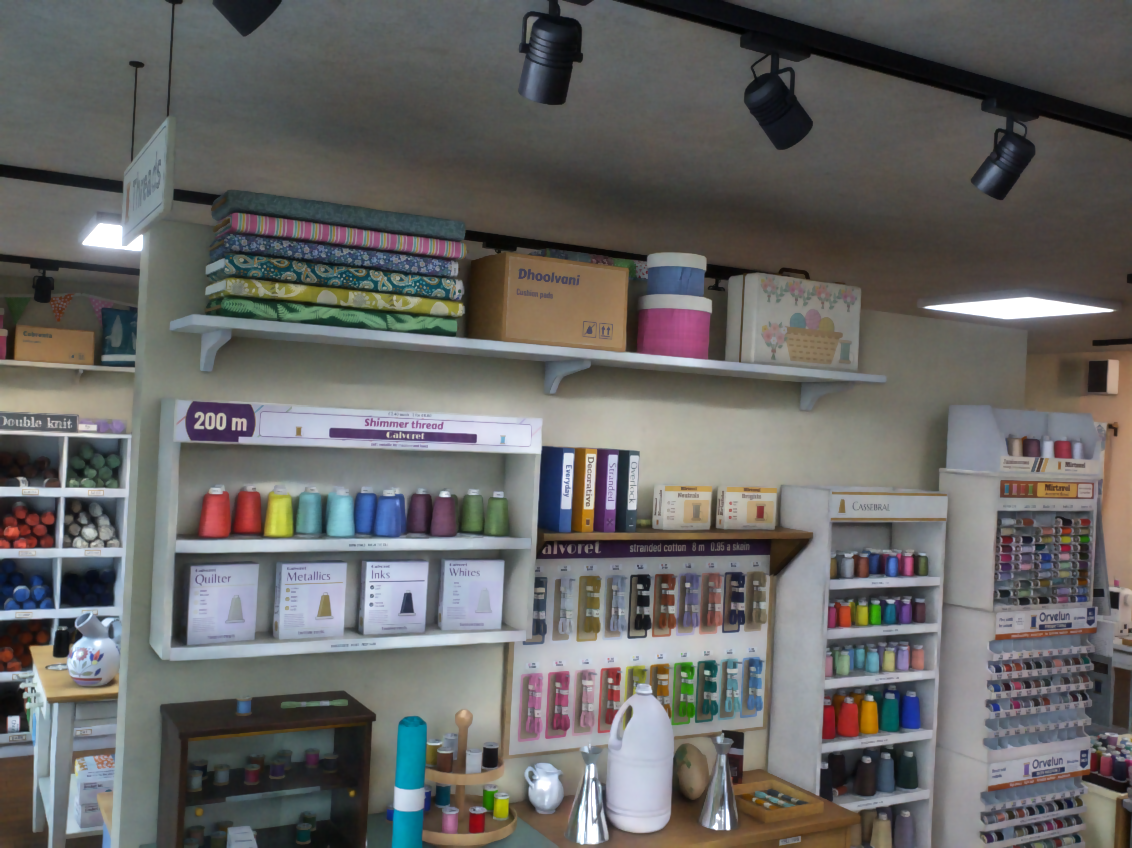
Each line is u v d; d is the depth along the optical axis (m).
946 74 1.924
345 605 2.647
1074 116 2.092
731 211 3.283
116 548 5.917
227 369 2.509
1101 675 3.527
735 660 3.205
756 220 3.402
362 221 2.402
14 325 5.983
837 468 3.409
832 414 3.395
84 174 3.211
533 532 2.704
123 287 6.247
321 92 2.274
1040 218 3.165
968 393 3.684
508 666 2.848
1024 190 2.831
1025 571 3.432
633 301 3.035
